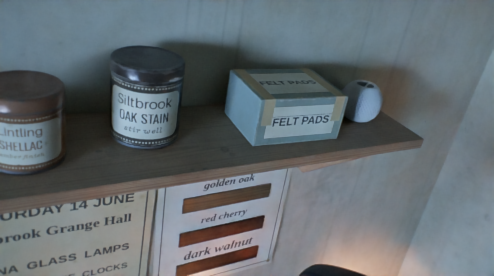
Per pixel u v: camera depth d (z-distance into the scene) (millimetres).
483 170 1212
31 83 573
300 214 1125
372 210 1262
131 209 873
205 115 797
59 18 656
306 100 728
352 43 933
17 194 543
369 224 1289
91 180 588
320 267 537
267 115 710
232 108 786
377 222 1303
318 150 752
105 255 898
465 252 1285
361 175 1163
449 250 1329
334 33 899
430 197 1365
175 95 657
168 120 667
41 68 678
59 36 668
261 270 1161
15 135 549
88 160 625
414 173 1269
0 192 542
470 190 1250
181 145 697
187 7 734
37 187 560
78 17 667
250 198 1002
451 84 1150
